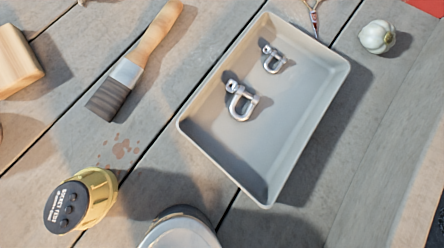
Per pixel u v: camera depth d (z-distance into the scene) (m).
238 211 0.345
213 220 0.341
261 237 0.336
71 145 0.369
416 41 0.442
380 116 0.395
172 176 0.357
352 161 0.371
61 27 0.437
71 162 0.361
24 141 0.371
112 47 0.425
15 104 0.389
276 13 0.457
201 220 0.284
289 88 0.403
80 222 0.257
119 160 0.363
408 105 0.364
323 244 0.337
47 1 0.454
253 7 0.460
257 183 0.354
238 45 0.398
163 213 0.313
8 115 0.384
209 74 0.412
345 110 0.396
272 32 0.438
